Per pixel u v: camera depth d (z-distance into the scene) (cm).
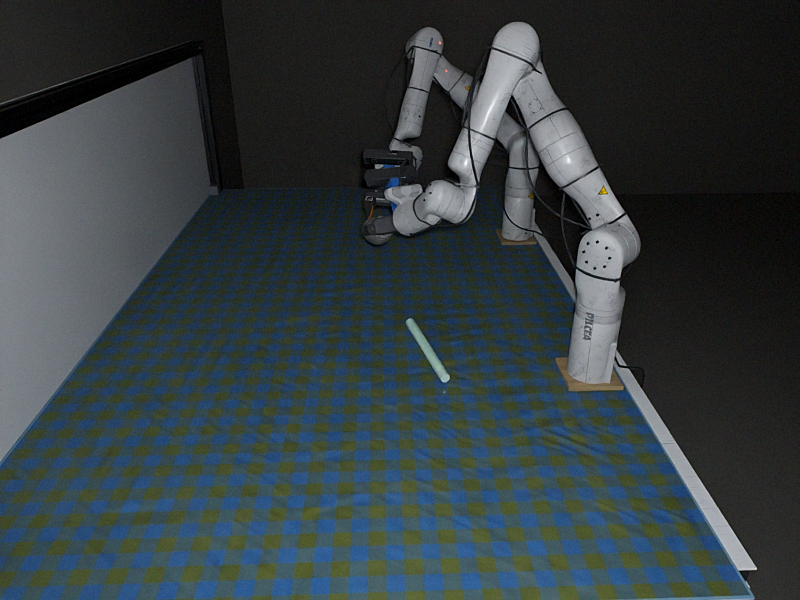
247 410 122.1
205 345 143.7
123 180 163.0
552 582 87.4
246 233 206.8
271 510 99.2
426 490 103.0
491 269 181.3
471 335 147.8
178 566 89.7
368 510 99.2
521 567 89.6
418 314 157.0
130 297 165.4
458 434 115.7
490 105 117.6
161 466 108.1
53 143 128.5
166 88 197.0
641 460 109.5
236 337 146.9
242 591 86.1
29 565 89.9
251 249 194.6
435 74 180.9
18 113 109.4
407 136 176.9
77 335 137.2
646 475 106.2
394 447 112.5
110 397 125.9
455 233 206.8
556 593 85.8
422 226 131.2
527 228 197.4
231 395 126.5
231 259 187.7
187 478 105.5
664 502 100.7
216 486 103.9
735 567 89.6
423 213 124.5
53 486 103.9
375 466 108.1
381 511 99.0
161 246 190.2
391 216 140.4
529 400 125.0
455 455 110.6
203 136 236.6
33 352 119.9
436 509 99.4
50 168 127.2
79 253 138.7
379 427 117.5
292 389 128.4
